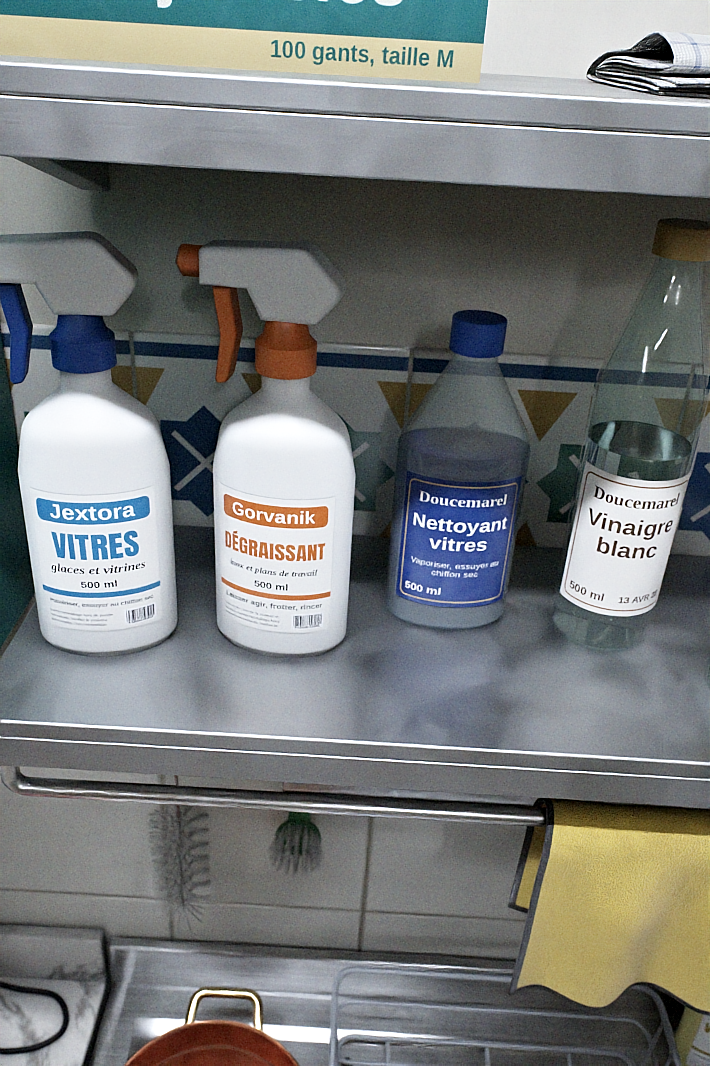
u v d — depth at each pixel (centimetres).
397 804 55.7
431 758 50.3
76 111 34.6
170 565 54.9
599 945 58.2
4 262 44.7
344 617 56.5
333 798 55.8
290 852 80.5
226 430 50.4
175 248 61.4
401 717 51.9
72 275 45.4
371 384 65.2
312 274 45.8
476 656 57.5
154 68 34.9
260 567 52.9
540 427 66.4
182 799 55.6
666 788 50.9
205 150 35.2
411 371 64.8
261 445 49.1
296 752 50.4
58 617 54.0
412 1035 94.0
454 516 55.4
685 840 55.0
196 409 66.6
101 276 45.7
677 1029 91.5
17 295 46.1
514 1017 96.3
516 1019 96.2
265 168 35.4
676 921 59.2
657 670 57.2
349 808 55.6
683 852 55.2
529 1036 94.6
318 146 35.0
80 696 52.1
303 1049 92.8
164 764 51.2
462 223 60.1
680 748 50.9
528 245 60.6
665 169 35.0
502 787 51.2
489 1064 90.1
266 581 53.3
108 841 89.4
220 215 60.3
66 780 56.0
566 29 54.4
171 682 53.6
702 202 59.0
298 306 46.7
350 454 51.5
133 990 96.8
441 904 92.4
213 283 47.0
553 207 59.4
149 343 64.2
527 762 50.2
